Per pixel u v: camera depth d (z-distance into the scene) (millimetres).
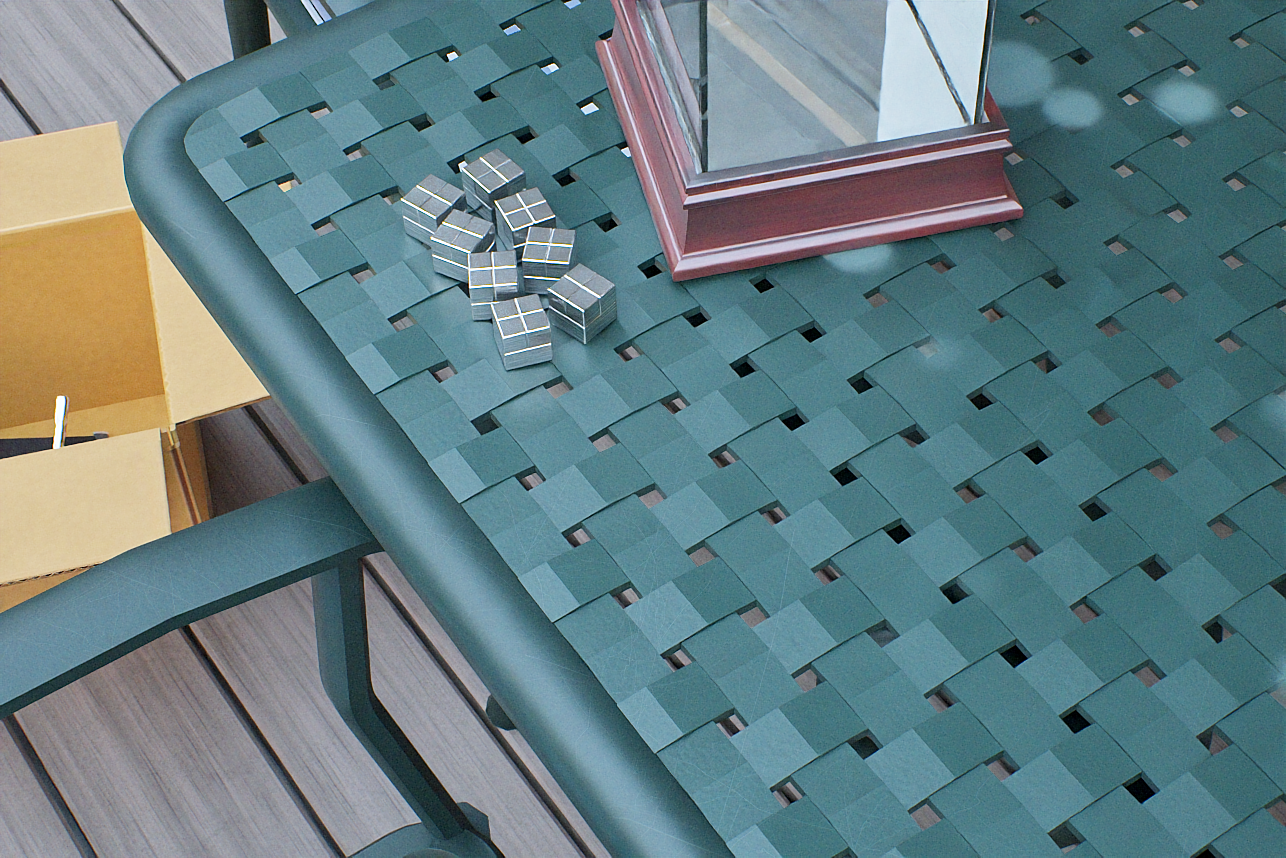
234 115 992
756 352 891
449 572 820
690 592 812
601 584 816
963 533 827
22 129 2071
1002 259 920
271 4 1524
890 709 778
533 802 1585
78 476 1503
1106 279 911
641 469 853
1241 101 984
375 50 1018
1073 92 985
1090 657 790
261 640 1683
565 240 905
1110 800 753
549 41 1019
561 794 1589
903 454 854
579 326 887
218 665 1673
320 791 1595
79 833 1610
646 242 932
